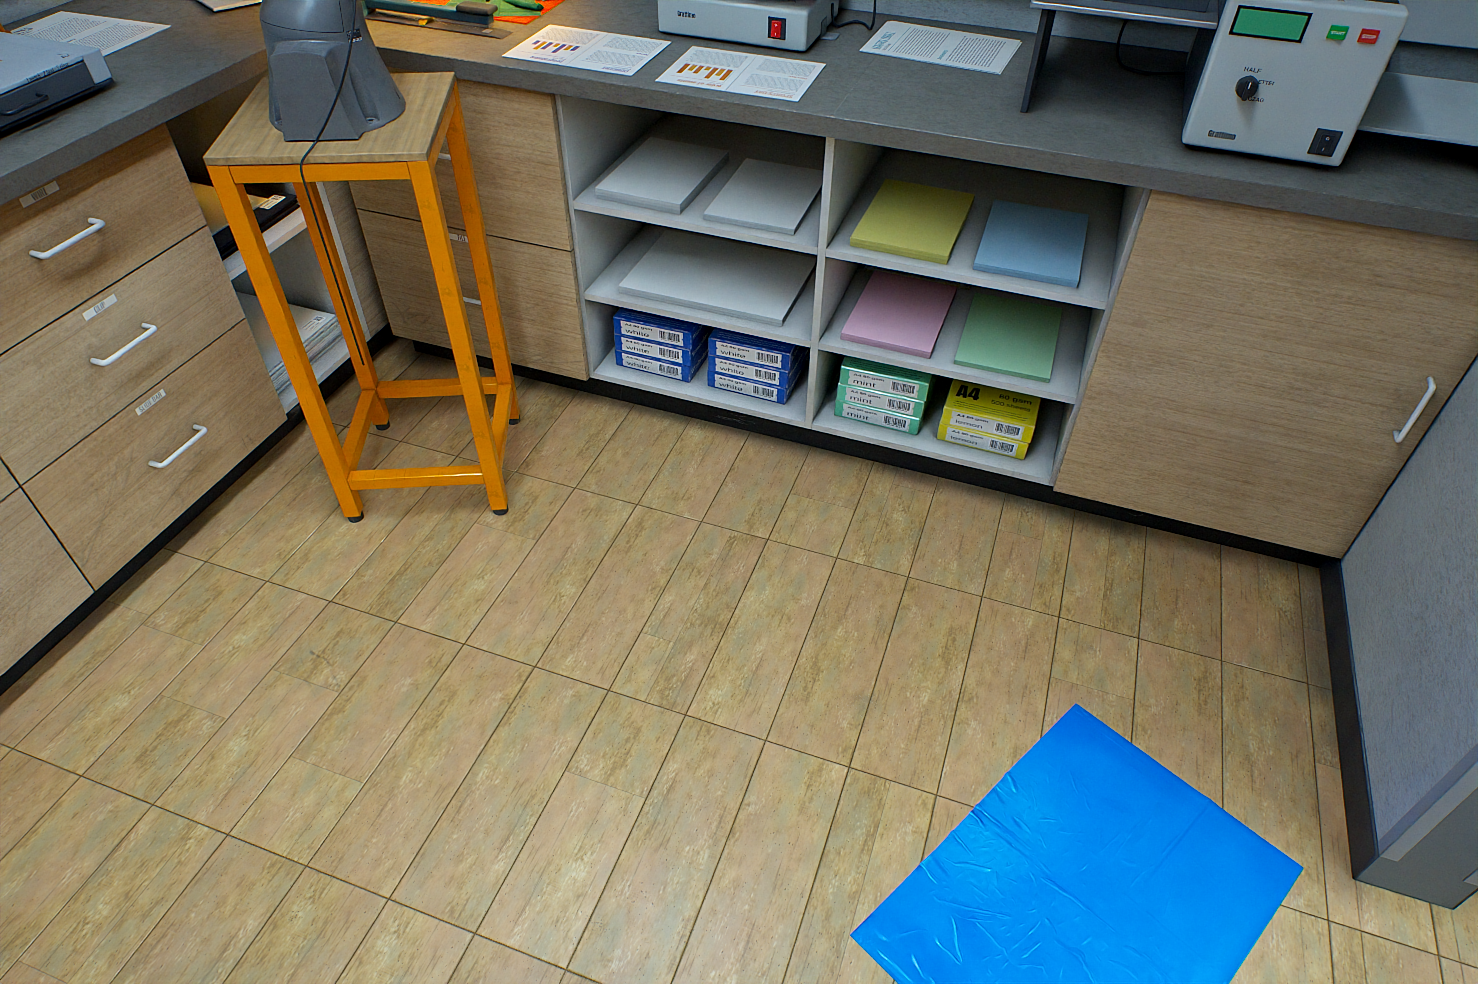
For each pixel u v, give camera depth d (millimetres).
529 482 2363
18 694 1899
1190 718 1894
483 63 1959
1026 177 2281
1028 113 1808
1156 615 2083
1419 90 1753
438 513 2281
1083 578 2158
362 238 2496
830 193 1936
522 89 1996
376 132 1712
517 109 2032
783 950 1563
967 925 1593
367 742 1831
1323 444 1908
